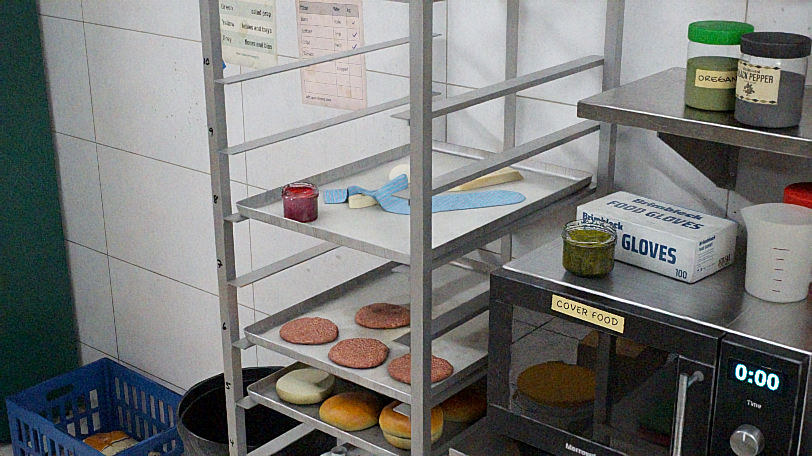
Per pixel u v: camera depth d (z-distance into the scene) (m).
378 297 2.267
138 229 3.250
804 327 1.511
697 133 1.656
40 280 3.448
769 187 1.971
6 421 3.463
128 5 2.996
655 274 1.691
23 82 3.255
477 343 2.064
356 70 2.527
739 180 2.004
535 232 2.328
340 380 2.197
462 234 1.834
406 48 2.417
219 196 1.982
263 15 2.672
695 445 1.554
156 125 3.060
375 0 2.436
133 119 3.120
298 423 2.800
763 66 1.574
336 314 2.190
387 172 2.232
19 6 3.192
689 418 1.548
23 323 3.434
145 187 3.171
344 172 2.212
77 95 3.264
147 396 3.366
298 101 2.677
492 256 2.420
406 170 2.128
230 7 2.738
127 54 3.057
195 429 2.690
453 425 2.030
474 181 2.124
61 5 3.193
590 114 1.765
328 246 2.203
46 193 3.397
